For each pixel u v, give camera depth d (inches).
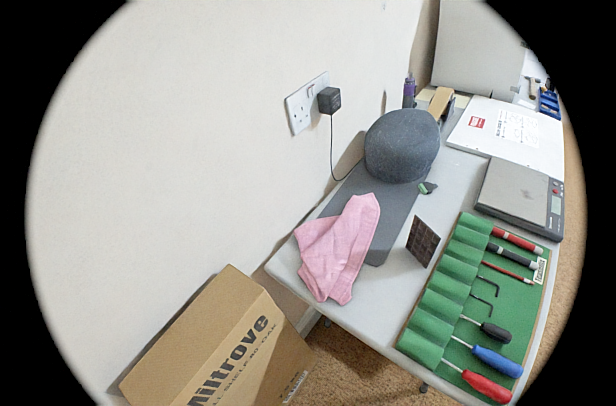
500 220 22.25
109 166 11.08
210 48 12.53
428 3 31.78
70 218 10.40
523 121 30.36
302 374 37.16
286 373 29.91
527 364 14.38
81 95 8.85
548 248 19.32
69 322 11.76
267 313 19.14
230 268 18.91
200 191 16.03
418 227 19.02
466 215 22.43
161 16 9.89
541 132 28.45
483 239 20.40
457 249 20.46
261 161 19.34
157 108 11.80
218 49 12.91
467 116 32.77
